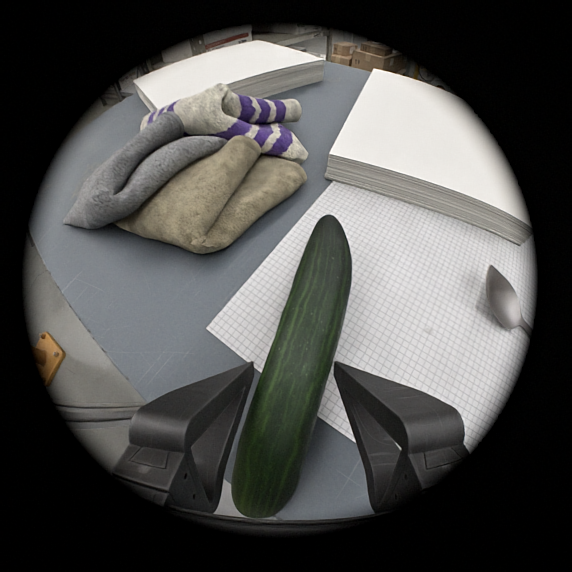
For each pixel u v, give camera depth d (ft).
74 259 0.664
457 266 0.592
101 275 0.631
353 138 0.710
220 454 0.283
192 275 0.616
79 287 0.616
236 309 0.564
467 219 0.648
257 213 0.645
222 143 0.657
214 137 0.641
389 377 0.478
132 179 0.561
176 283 0.607
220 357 0.516
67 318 3.508
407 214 0.680
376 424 0.312
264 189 0.653
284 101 0.758
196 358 0.517
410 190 0.662
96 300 0.594
